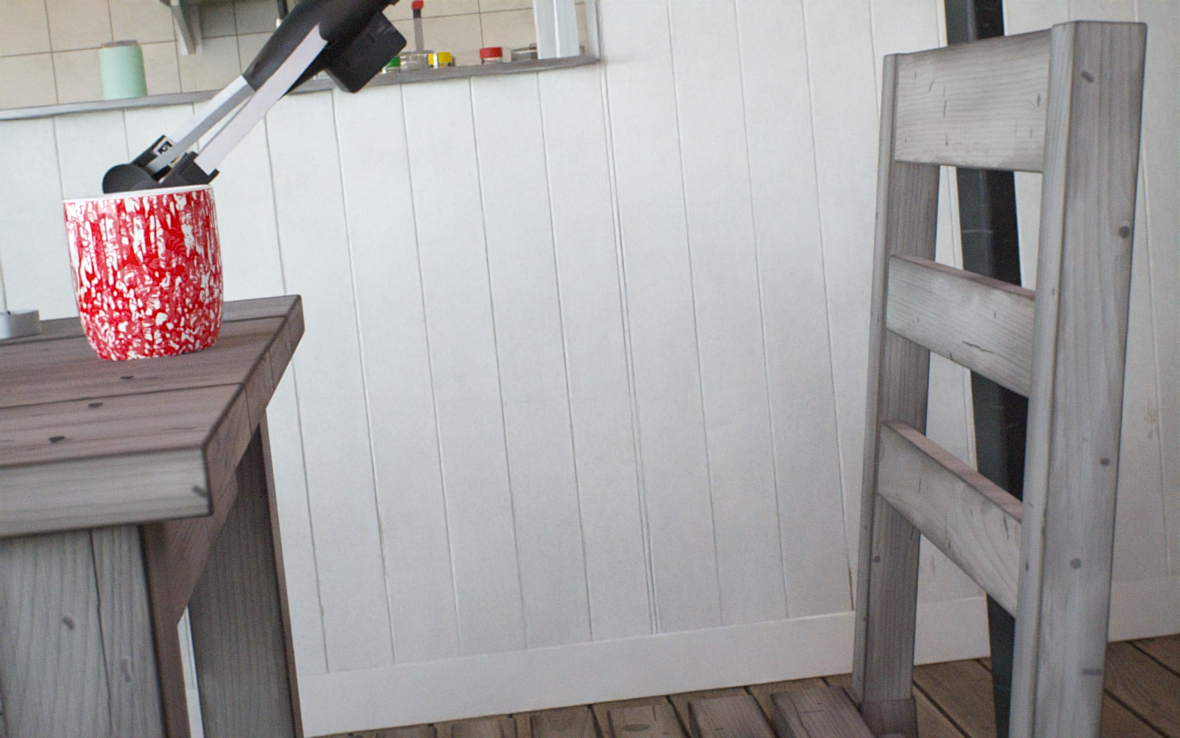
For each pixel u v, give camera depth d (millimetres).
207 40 6340
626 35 2779
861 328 2857
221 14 6334
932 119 1160
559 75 2777
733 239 2826
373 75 1318
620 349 2830
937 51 1152
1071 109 882
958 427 2888
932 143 1158
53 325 1354
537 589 2859
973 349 1051
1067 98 886
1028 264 2869
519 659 2862
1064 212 888
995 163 1017
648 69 2787
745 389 2853
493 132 2777
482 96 2770
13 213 2731
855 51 2810
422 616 2848
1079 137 884
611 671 2877
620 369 2833
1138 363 2901
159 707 781
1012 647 1691
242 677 1361
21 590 771
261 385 1007
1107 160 885
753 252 2831
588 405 2835
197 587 1351
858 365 2863
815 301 2847
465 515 2837
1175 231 2883
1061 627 911
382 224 2778
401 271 2788
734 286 2834
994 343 1009
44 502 735
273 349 1112
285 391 2793
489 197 2787
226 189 2752
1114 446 901
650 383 2840
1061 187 891
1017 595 946
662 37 2784
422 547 2837
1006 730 1714
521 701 2870
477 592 2851
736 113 2805
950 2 1641
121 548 772
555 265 2808
